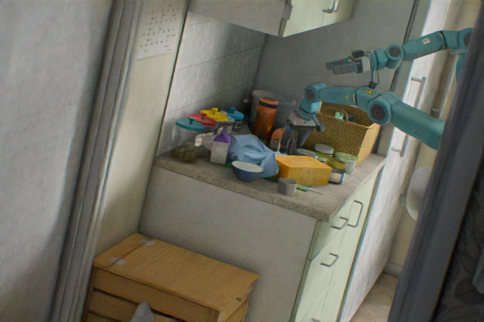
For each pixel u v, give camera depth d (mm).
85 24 2793
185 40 3374
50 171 2865
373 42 4139
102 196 3087
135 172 3328
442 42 3683
